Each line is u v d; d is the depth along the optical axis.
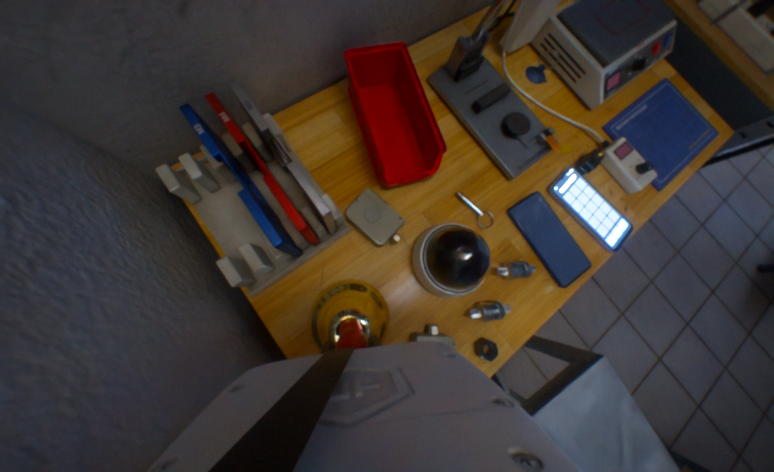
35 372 0.121
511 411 0.061
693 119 0.525
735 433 1.289
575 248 0.418
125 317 0.183
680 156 0.498
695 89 0.590
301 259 0.346
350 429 0.055
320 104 0.424
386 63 0.405
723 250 1.532
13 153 0.186
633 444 0.474
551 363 1.244
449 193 0.419
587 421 0.472
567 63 0.478
